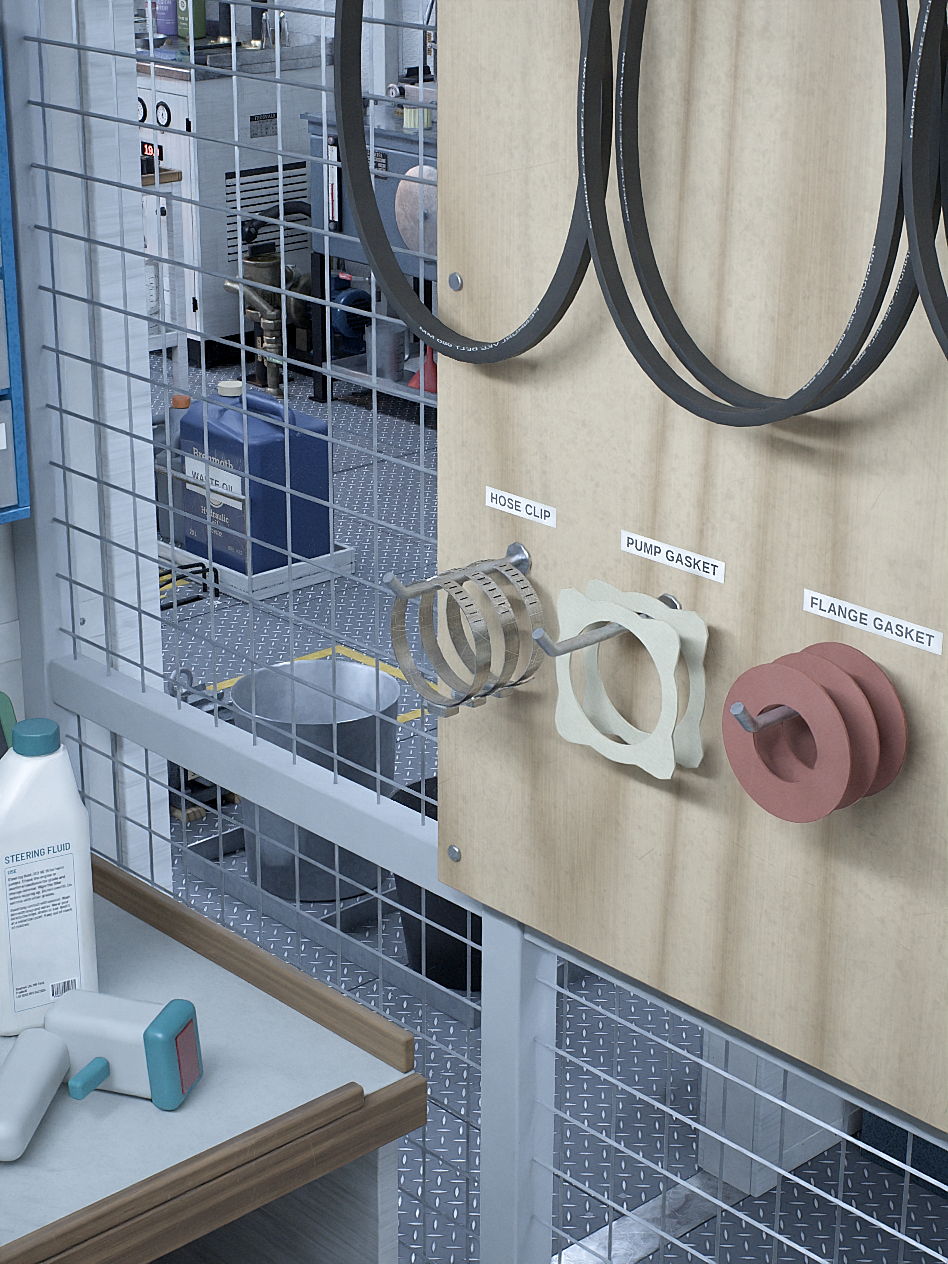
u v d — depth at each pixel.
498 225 1.475
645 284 1.339
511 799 1.599
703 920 1.490
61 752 1.749
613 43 1.369
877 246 1.177
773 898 1.440
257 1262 1.942
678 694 1.393
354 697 4.029
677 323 1.341
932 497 1.280
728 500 1.389
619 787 1.517
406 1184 3.154
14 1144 1.611
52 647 2.072
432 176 6.185
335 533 5.679
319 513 5.316
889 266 1.182
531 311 1.472
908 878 1.357
